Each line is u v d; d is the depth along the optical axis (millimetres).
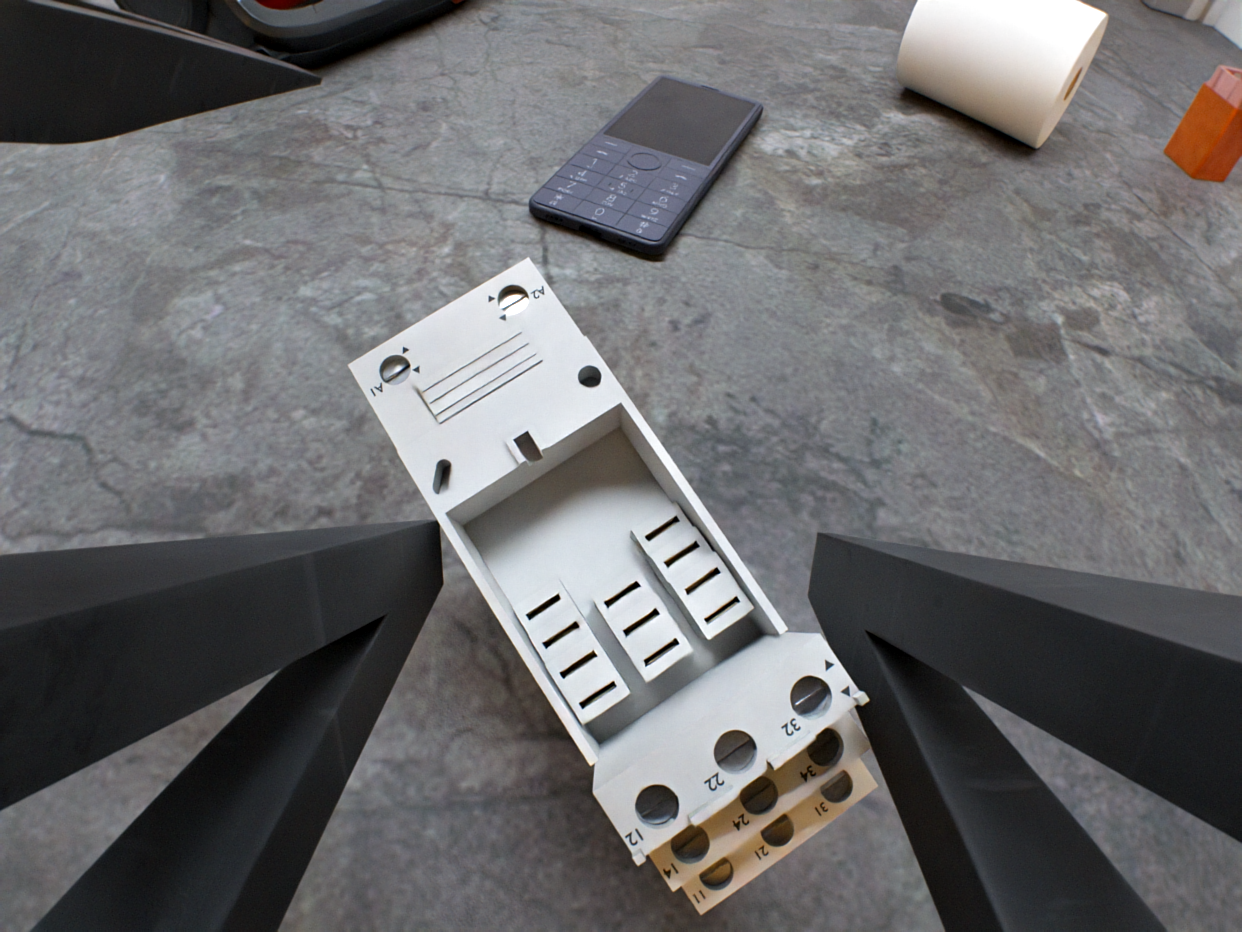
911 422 215
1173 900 136
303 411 199
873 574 79
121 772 138
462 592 170
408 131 294
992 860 57
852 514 193
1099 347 246
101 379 200
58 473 180
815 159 305
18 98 80
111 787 135
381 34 342
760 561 182
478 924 129
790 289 248
